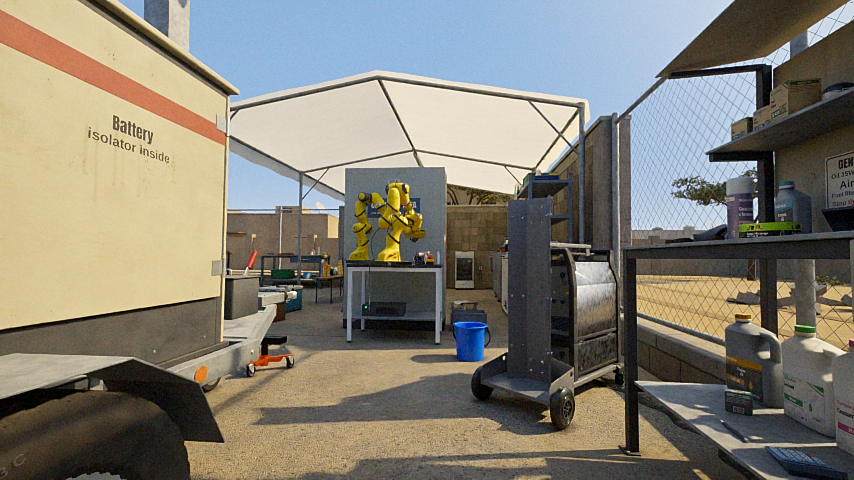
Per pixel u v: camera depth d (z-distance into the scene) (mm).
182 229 1147
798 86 1274
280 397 2180
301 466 1469
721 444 1058
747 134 1402
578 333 2136
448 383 2444
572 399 1845
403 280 4232
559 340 2137
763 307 1584
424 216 4236
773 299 1562
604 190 3664
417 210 4246
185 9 1777
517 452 1588
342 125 5365
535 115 4554
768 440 1087
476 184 9342
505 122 4884
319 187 8362
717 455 1590
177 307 1151
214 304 1317
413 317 3648
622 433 1774
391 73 4199
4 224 714
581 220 3960
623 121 3374
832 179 1333
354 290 4284
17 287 735
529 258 2184
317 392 2264
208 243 1261
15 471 496
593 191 3938
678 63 1594
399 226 3247
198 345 1241
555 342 2155
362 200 3952
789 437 1108
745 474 1454
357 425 1826
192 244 1189
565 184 4189
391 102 4922
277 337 2655
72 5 835
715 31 1375
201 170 1227
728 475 1445
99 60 893
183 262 1152
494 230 9896
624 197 3340
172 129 1108
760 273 1600
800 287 1578
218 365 1263
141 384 800
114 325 949
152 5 1691
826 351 1153
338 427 1803
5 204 716
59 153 807
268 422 1853
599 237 3750
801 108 1269
